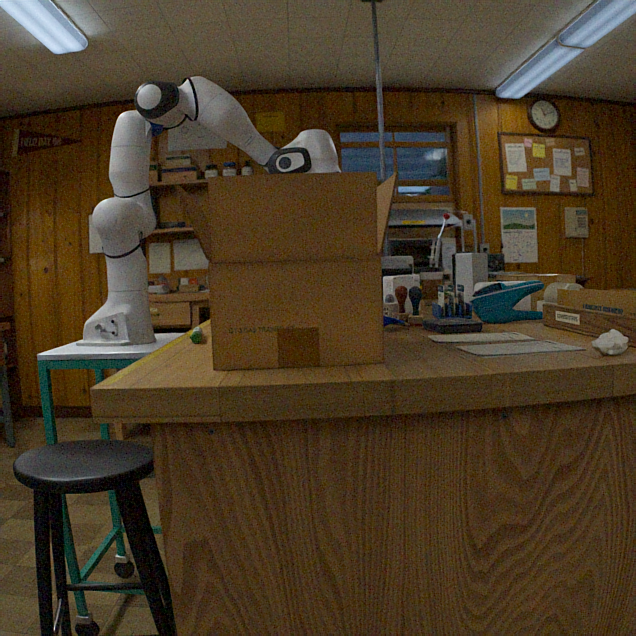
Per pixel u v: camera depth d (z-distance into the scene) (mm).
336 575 710
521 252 4464
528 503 712
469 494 708
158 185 4150
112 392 633
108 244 1591
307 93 4327
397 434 699
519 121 4397
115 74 3648
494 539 714
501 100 4380
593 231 4479
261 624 712
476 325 1046
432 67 3848
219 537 701
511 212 4439
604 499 717
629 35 2962
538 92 4344
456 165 4416
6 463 3220
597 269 4502
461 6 2803
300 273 732
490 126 4392
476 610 721
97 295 4377
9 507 2546
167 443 690
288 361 737
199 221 820
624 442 712
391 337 1018
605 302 902
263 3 2760
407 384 644
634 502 720
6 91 3636
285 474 698
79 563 2044
